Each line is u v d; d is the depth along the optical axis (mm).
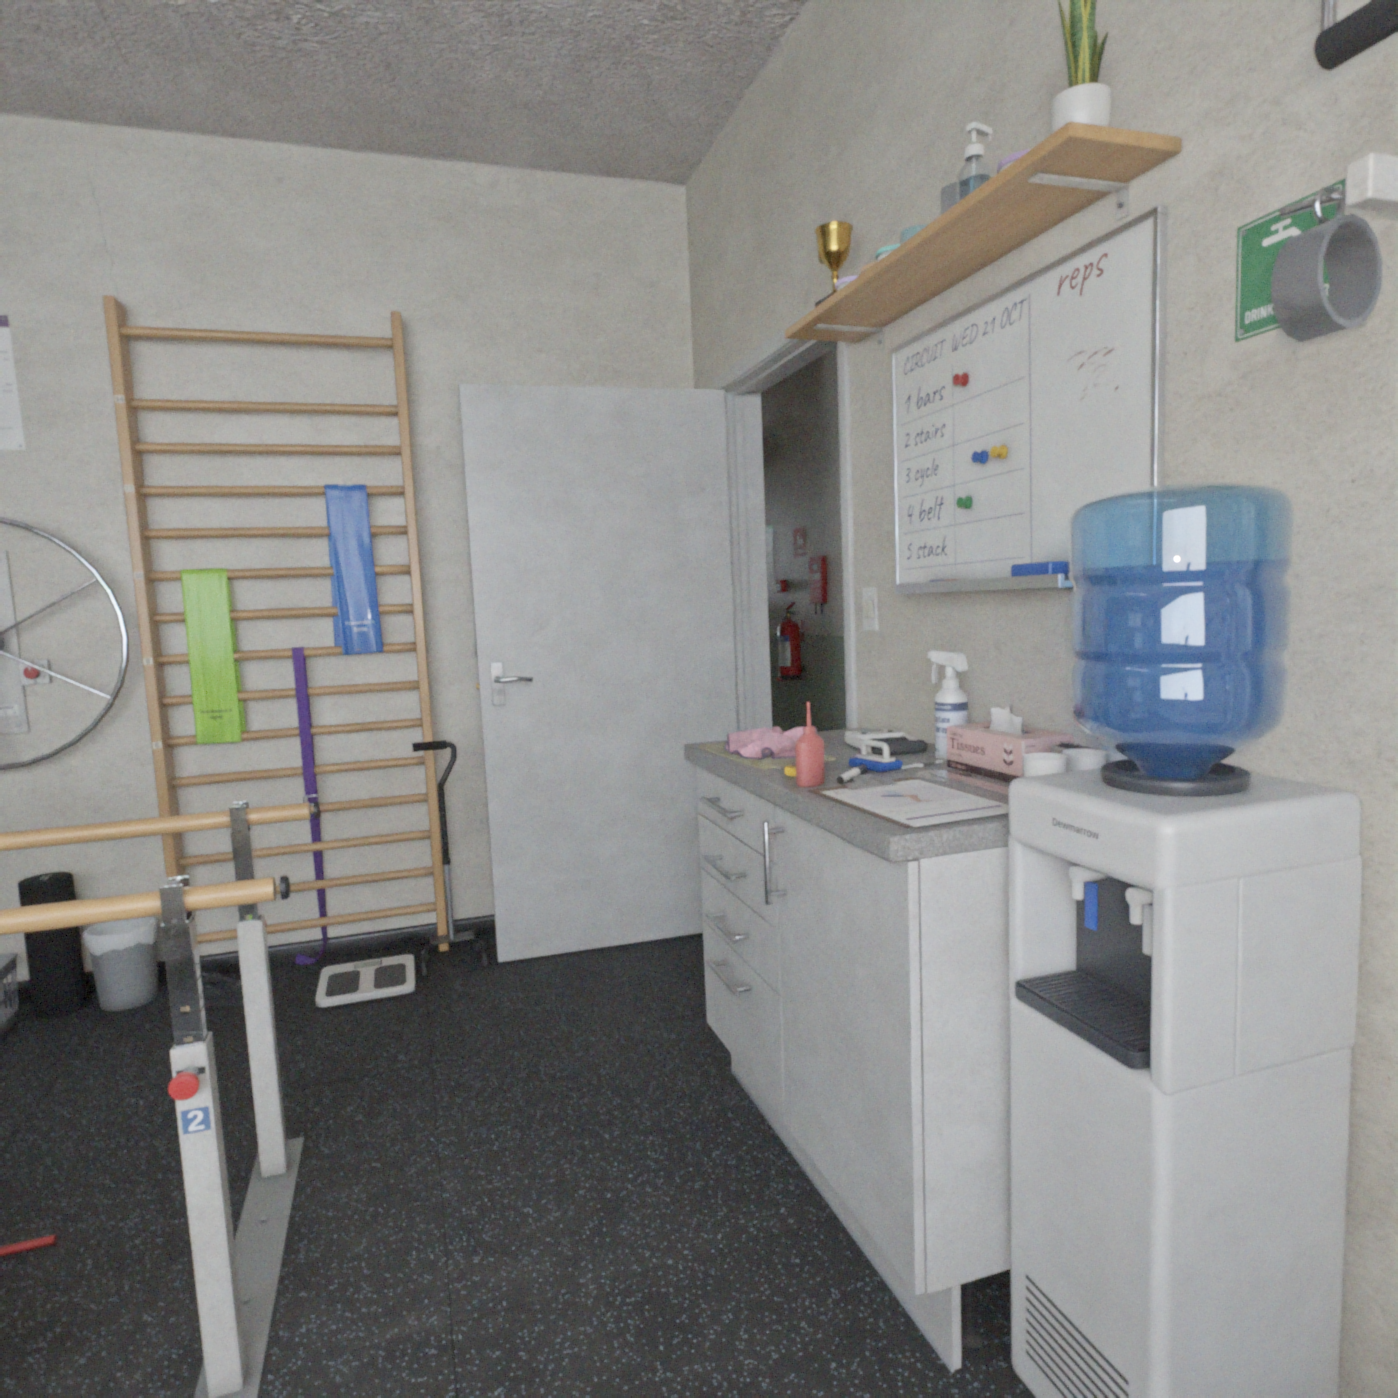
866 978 1534
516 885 3278
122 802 3169
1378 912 1202
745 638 3467
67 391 3010
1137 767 1367
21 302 2949
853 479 2466
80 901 1387
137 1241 1890
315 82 2792
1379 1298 1240
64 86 2758
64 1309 1710
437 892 3396
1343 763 1232
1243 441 1339
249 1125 2307
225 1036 2808
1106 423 1573
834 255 2228
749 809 2007
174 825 1962
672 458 3289
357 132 3090
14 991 2950
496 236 3380
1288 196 1246
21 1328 1667
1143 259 1471
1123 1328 1214
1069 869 1314
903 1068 1437
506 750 3223
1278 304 920
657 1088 2401
